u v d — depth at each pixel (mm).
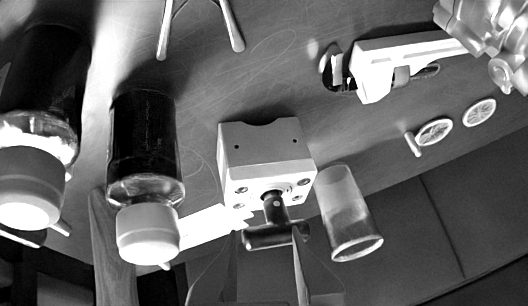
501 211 783
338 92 340
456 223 818
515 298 703
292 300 879
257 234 324
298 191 371
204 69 308
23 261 1425
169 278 2695
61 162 185
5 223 168
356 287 839
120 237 232
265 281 929
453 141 520
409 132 463
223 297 206
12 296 1303
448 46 321
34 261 1523
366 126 434
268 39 297
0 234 215
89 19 240
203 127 370
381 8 291
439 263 791
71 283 1697
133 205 238
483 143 554
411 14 302
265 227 330
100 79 288
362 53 306
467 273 759
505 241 748
